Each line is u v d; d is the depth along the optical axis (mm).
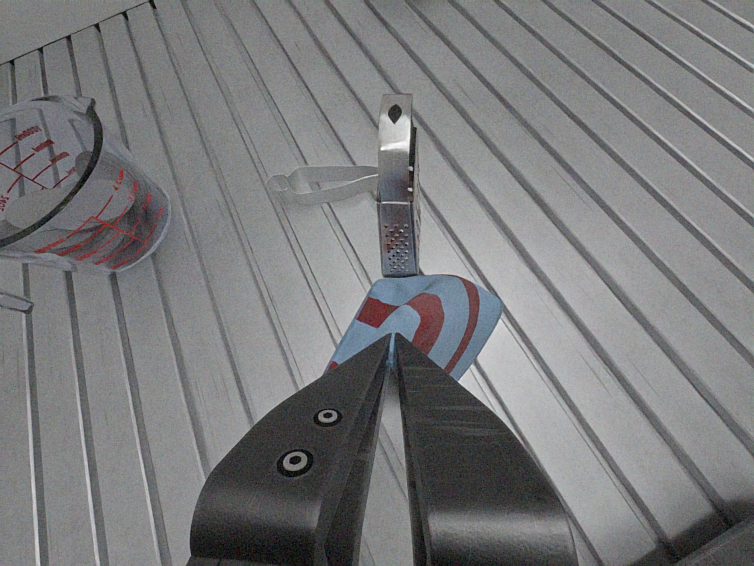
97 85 459
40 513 271
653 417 245
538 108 356
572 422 247
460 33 413
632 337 263
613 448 238
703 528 217
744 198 294
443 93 393
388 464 252
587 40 384
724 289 268
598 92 364
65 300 337
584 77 371
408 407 68
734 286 268
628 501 236
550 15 406
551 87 365
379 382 93
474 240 309
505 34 403
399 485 248
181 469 266
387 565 229
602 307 274
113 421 287
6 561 257
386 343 106
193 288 325
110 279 343
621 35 381
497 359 269
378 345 104
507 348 271
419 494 53
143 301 326
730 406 239
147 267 340
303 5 470
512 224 311
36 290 346
